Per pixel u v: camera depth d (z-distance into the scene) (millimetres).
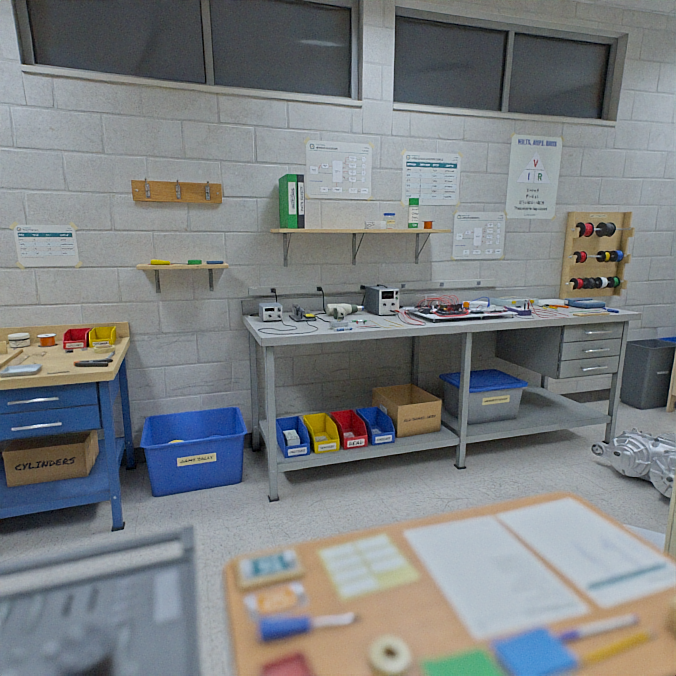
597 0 3267
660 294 4035
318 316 2881
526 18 3170
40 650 770
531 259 3567
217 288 2890
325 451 2631
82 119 2511
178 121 2650
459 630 770
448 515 1077
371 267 3177
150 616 831
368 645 741
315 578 881
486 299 3483
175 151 2673
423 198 3192
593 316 2887
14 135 2439
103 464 2509
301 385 3189
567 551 960
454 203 3272
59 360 2254
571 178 3530
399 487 2655
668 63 3591
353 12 2903
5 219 2494
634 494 2610
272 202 2891
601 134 3534
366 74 2917
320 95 2937
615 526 1045
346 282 3143
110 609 847
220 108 2701
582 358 3004
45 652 766
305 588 857
